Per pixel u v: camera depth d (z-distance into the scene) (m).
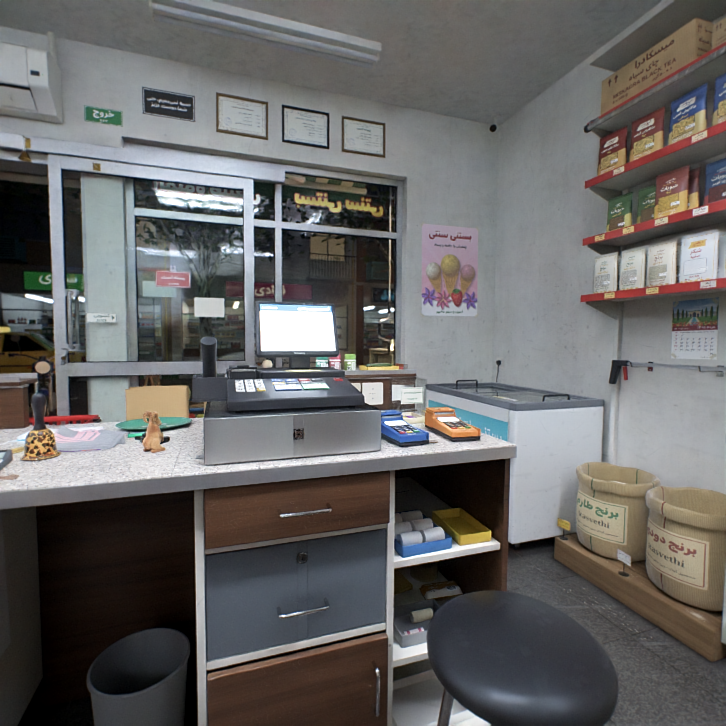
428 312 3.238
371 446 1.014
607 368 2.432
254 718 0.924
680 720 1.293
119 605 1.378
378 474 0.985
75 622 1.340
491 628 0.801
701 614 1.613
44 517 1.296
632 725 1.275
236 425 0.910
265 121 2.771
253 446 0.925
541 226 2.916
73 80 2.427
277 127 2.804
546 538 2.480
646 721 1.289
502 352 3.338
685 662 1.527
